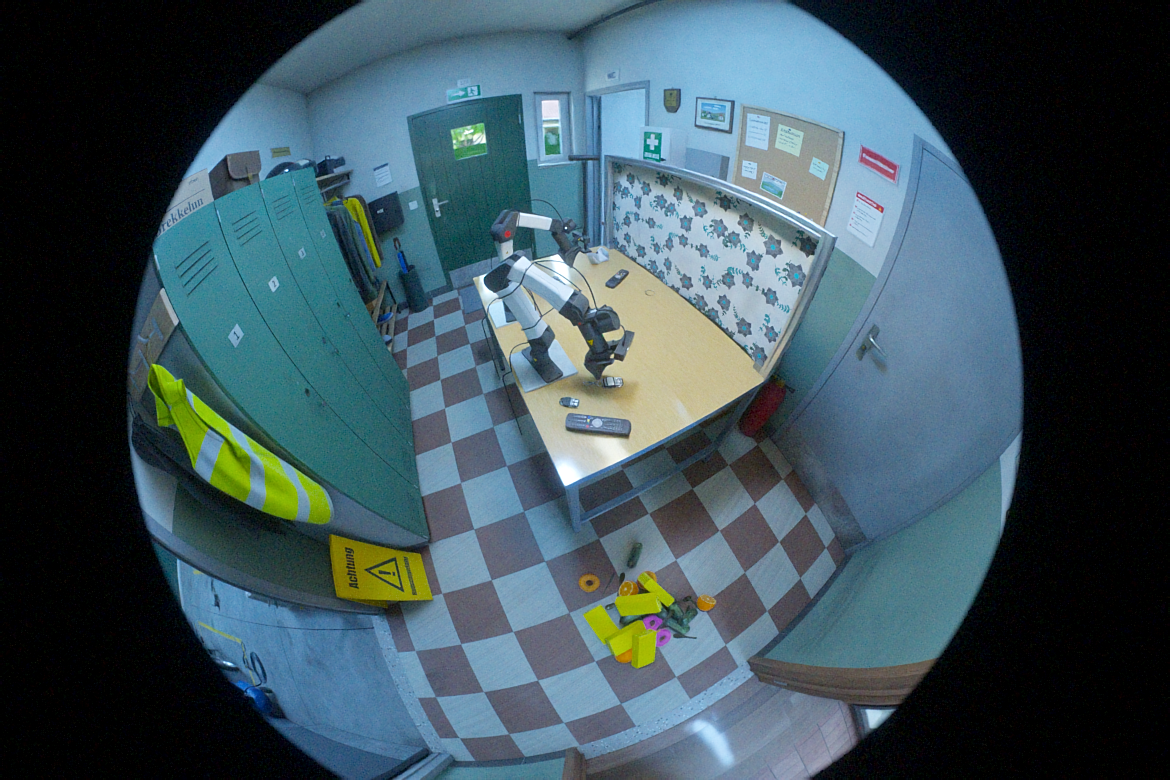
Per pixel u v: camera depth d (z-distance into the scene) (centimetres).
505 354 110.4
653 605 101.2
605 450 83.7
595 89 156.2
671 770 39.4
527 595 118.3
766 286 86.6
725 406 94.0
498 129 180.6
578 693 83.3
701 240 106.6
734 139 95.3
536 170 230.6
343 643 81.7
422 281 269.2
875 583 54.6
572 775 34.2
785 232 67.7
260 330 43.7
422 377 212.0
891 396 73.4
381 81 86.1
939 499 41.4
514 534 139.0
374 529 96.2
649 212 127.6
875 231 55.0
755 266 86.7
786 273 75.3
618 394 96.4
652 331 116.6
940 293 33.6
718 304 114.9
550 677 89.5
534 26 85.0
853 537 100.4
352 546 87.1
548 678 89.1
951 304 29.1
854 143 37.8
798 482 144.6
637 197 128.8
